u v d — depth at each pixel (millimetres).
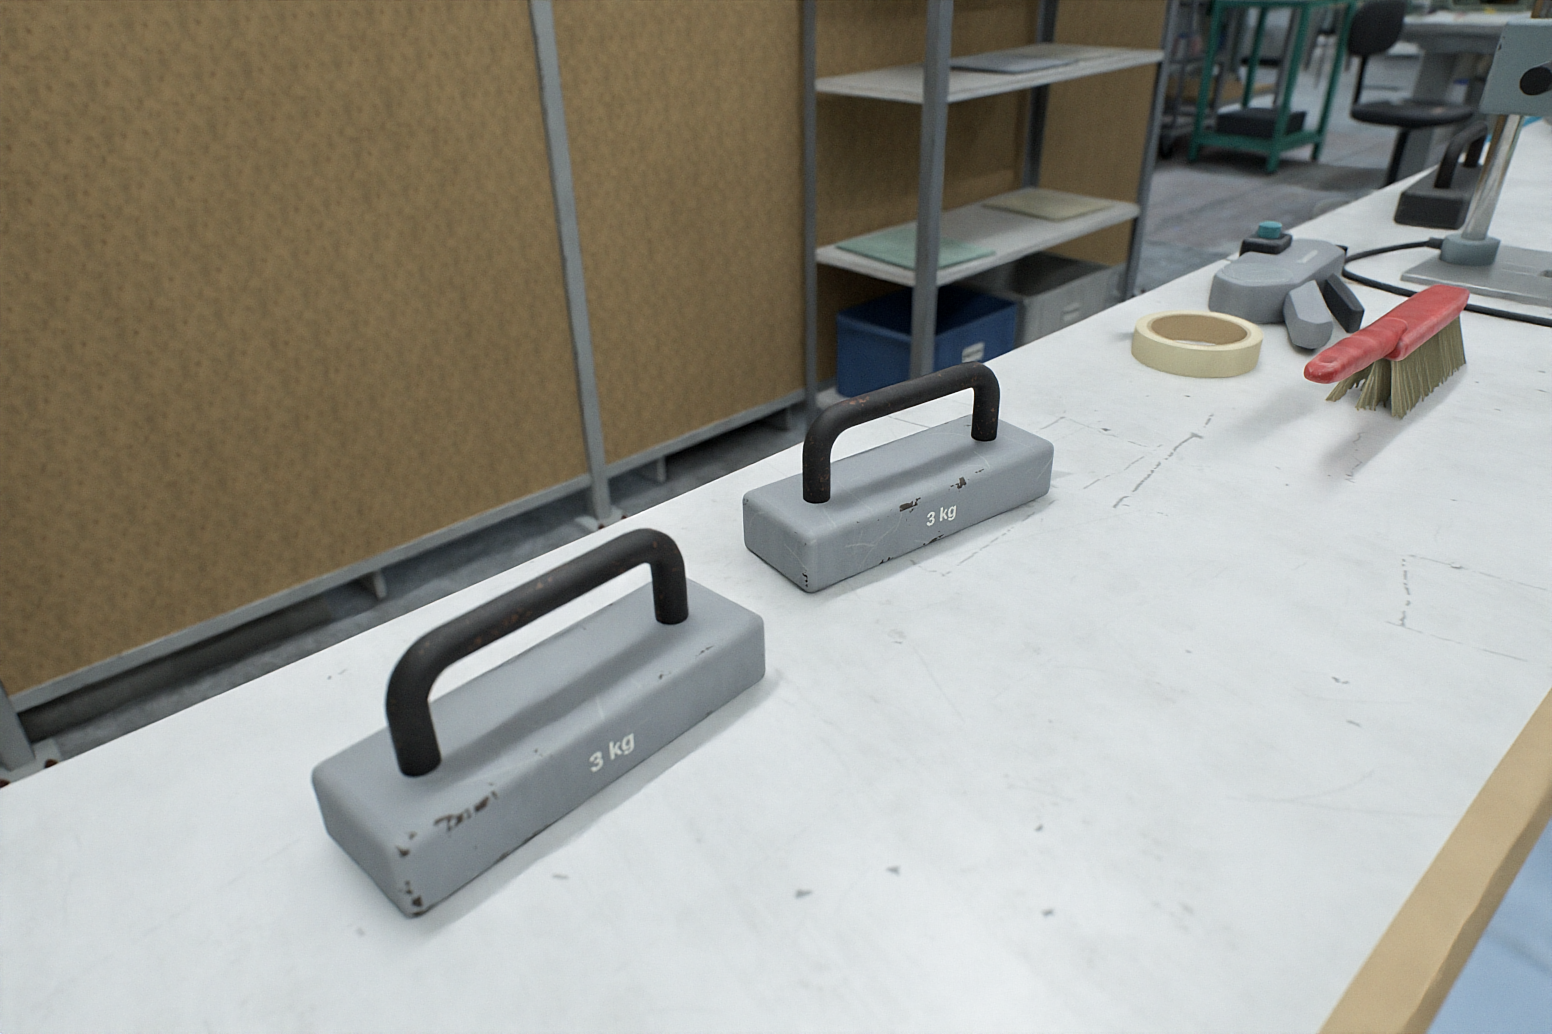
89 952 398
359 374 1904
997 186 3020
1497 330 935
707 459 2682
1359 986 373
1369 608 572
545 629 570
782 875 420
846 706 509
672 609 498
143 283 1623
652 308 2310
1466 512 660
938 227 2255
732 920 401
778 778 467
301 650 2004
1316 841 431
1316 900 405
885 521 602
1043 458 667
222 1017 372
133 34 1510
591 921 402
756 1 2222
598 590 602
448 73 1829
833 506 601
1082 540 639
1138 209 2816
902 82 2291
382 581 2139
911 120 2676
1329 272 1009
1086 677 524
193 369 1712
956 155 2846
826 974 380
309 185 1736
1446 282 1035
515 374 2127
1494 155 1035
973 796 455
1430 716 496
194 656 1933
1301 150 5884
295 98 1678
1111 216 2753
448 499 2121
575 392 2245
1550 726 488
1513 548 622
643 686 463
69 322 1575
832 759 477
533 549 2310
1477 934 391
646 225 2223
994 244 2548
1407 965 380
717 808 452
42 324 1554
